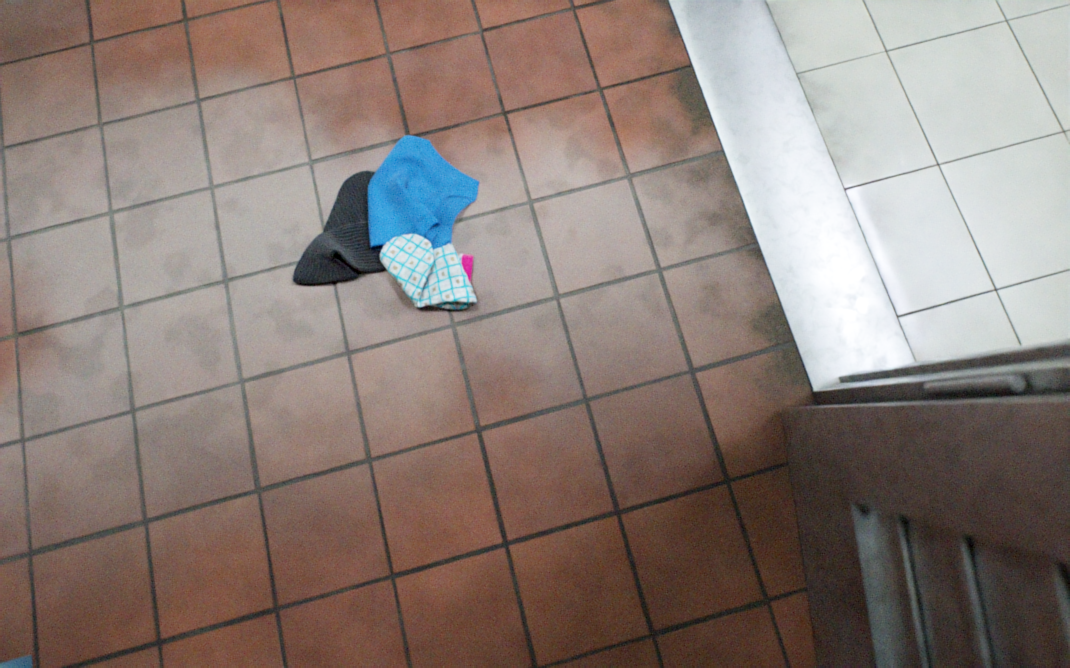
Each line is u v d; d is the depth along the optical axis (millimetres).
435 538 664
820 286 716
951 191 746
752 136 761
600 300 722
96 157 776
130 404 704
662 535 661
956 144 760
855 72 785
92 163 775
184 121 786
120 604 655
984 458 352
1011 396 389
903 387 508
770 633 637
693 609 644
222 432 694
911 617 450
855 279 717
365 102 788
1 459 692
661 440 684
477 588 652
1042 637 332
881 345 699
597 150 766
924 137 763
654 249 736
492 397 698
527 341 712
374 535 666
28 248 750
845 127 768
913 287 719
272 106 789
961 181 748
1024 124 764
